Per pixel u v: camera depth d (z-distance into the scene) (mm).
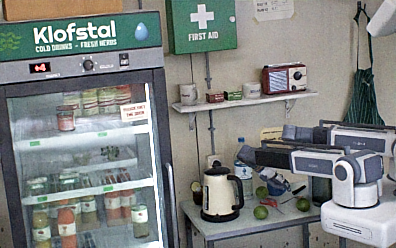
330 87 3009
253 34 2840
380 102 3108
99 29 1983
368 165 1969
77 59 1982
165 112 2100
